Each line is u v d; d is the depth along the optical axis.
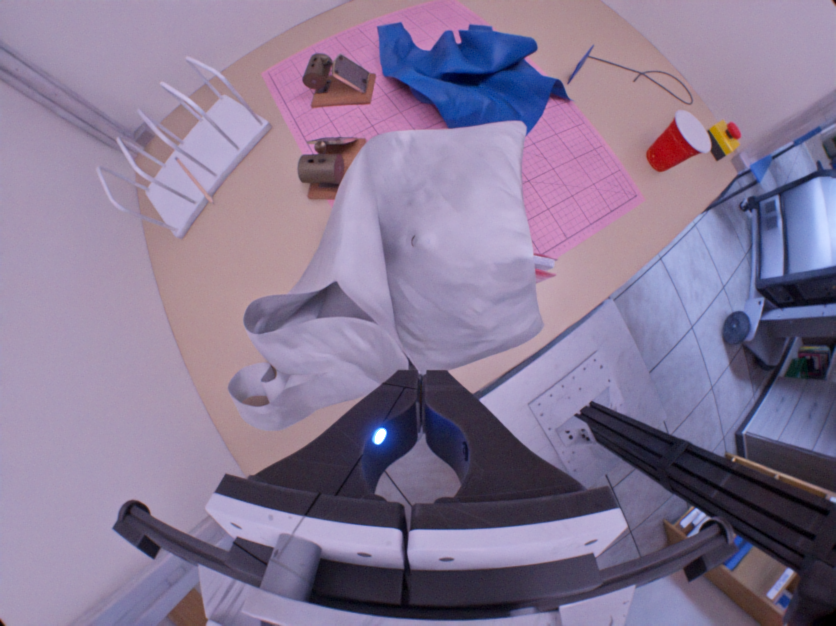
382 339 0.154
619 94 0.387
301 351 0.168
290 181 0.397
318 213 0.391
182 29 0.280
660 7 0.293
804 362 0.791
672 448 0.309
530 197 0.378
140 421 0.251
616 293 1.096
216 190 0.400
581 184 0.376
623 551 0.993
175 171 0.394
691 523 0.874
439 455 0.096
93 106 0.263
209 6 0.273
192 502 0.253
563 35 0.401
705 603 0.467
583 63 0.377
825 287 0.488
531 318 0.266
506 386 0.633
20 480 0.067
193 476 0.282
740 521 0.137
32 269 0.154
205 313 0.390
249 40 0.401
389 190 0.286
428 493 1.075
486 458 0.069
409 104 0.395
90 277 0.254
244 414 0.326
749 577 0.374
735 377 1.024
